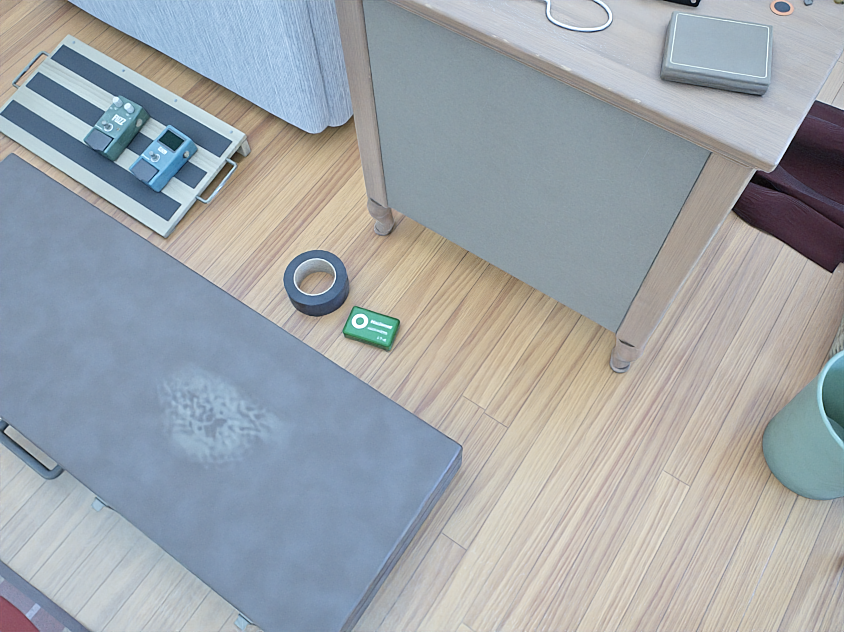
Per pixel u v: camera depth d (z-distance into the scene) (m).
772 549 1.125
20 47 1.674
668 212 0.864
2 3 1.744
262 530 1.039
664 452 1.200
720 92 0.713
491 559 1.130
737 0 0.771
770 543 1.130
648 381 1.257
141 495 1.067
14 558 1.151
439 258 1.383
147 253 1.260
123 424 1.118
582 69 0.732
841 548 1.123
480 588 1.111
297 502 1.056
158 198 1.433
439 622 1.091
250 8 1.213
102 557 1.148
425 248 1.394
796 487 1.140
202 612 1.106
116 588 1.126
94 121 1.515
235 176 1.486
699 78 0.707
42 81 1.568
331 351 1.300
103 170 1.471
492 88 0.877
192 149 1.444
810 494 1.135
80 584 1.130
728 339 1.290
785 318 1.305
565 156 0.896
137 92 1.527
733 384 1.251
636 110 0.721
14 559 1.150
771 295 1.327
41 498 1.193
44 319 1.206
